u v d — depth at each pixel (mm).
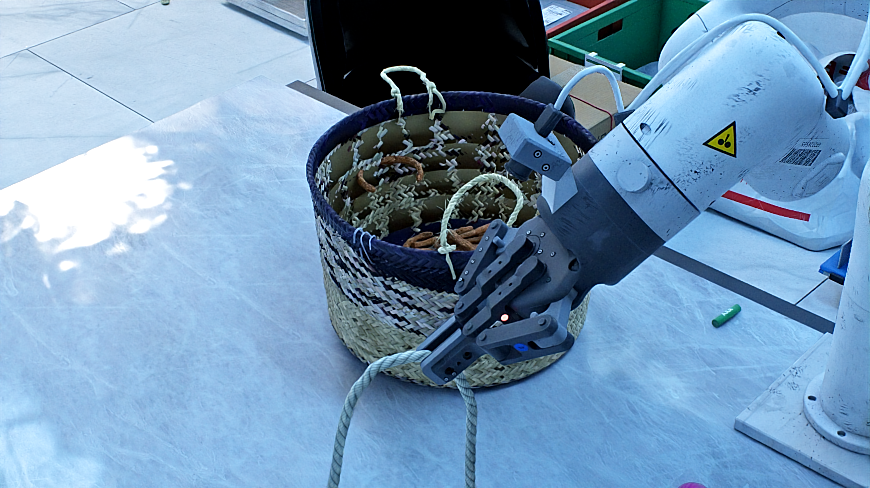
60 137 3433
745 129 739
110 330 1432
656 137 750
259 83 1934
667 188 750
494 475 1236
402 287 1245
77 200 1661
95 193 1675
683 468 1241
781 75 729
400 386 1347
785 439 1252
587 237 761
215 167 1728
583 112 2989
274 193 1671
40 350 1404
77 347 1407
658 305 1460
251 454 1264
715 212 3090
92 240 1583
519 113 1471
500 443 1273
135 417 1311
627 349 1394
